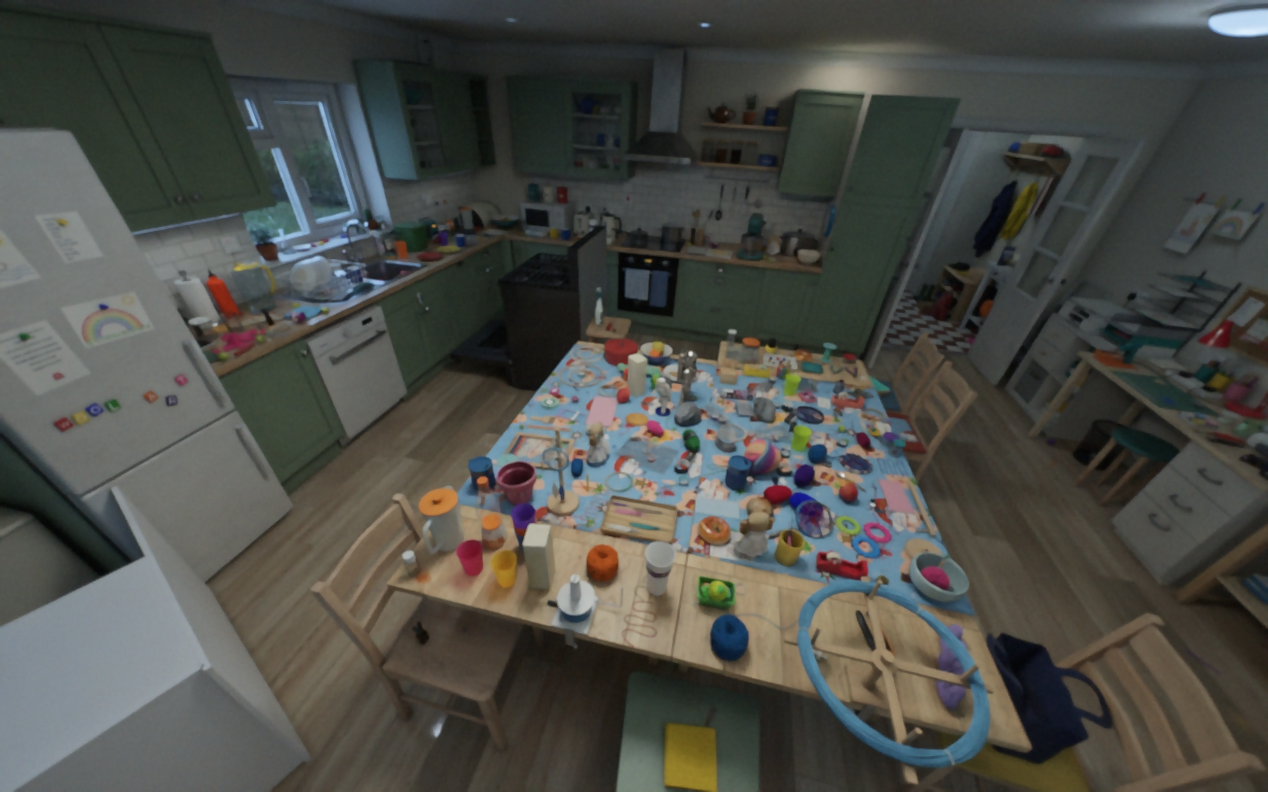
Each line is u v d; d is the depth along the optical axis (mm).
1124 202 3590
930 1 1926
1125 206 3574
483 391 3607
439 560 1411
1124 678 1271
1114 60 3115
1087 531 2645
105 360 1594
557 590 1343
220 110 2111
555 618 1257
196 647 1200
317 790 1496
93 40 1672
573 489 1698
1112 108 3310
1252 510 2006
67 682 1116
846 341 4175
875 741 914
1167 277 2892
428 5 2602
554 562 1382
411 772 1548
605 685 1812
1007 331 3993
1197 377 2732
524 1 2362
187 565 1930
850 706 1133
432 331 3532
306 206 3110
